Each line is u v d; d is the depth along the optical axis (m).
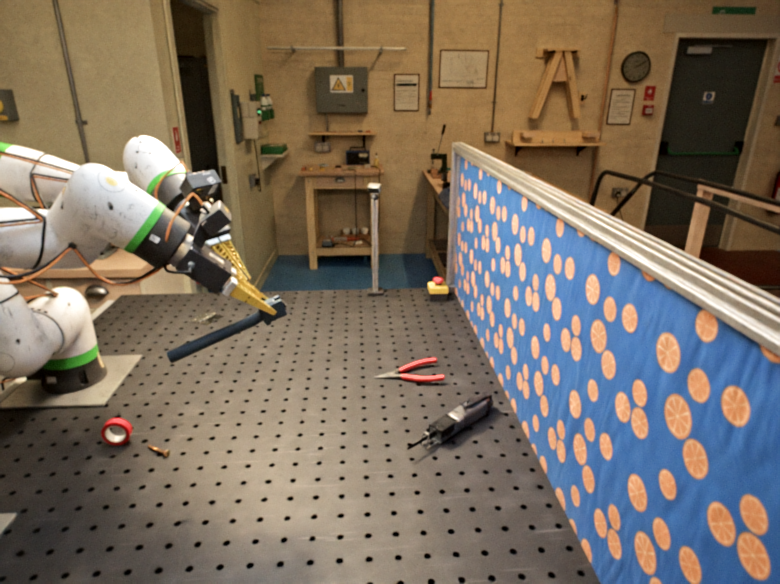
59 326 1.247
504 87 4.802
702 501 0.591
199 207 1.095
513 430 1.228
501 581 0.851
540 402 1.115
